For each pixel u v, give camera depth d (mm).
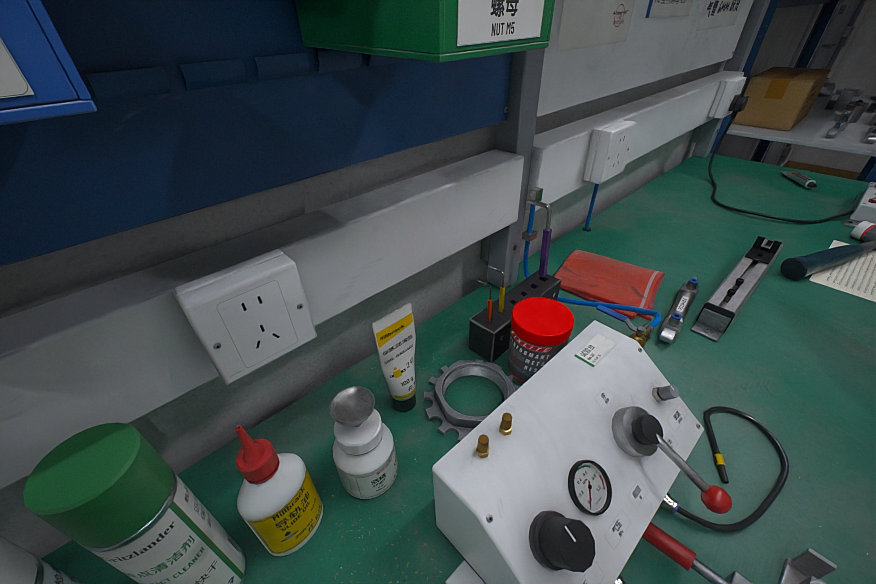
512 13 227
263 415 500
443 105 431
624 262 726
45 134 233
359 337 561
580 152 621
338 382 519
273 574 344
